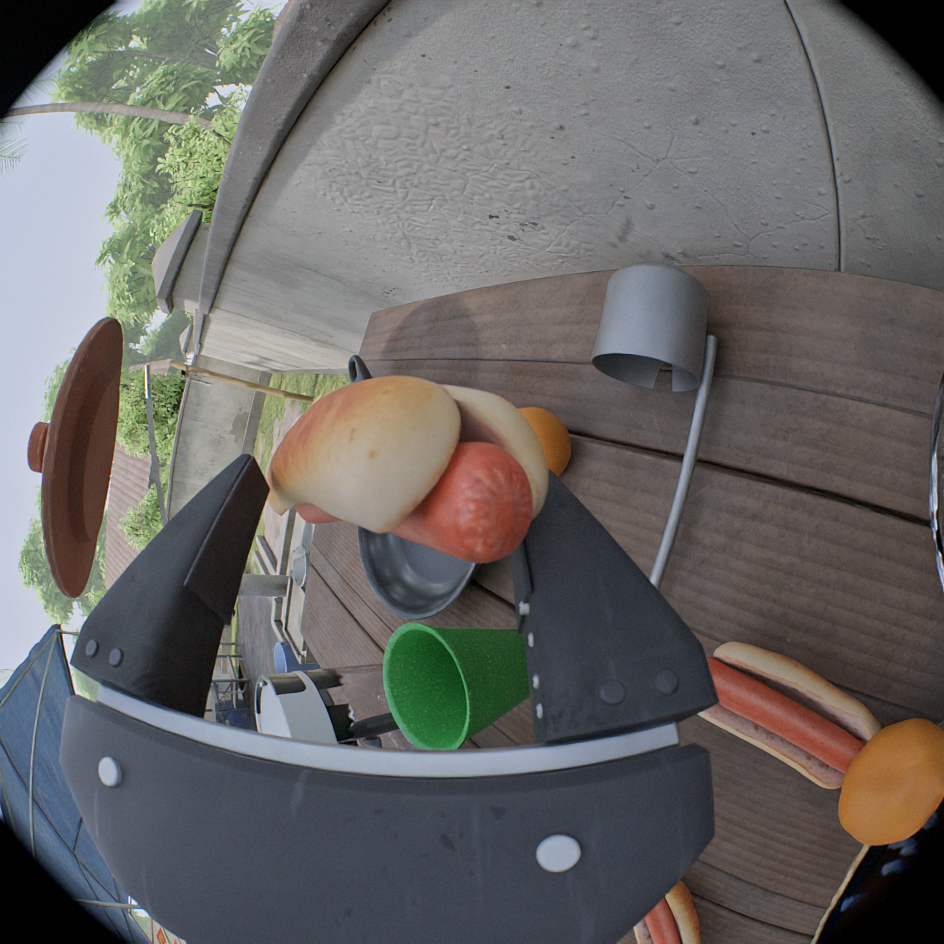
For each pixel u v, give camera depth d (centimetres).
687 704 5.1
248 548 10.0
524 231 39.7
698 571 20.2
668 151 20.5
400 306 51.6
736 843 12.7
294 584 216.3
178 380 472.2
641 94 16.0
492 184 31.9
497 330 36.1
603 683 5.6
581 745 5.5
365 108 22.6
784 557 16.7
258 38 493.0
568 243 39.6
